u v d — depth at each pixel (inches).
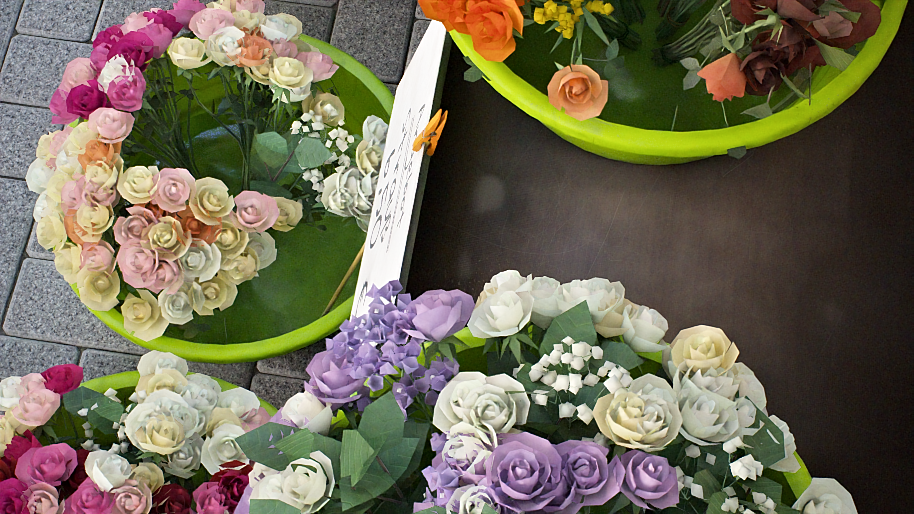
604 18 54.08
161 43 63.77
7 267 72.30
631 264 53.71
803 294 53.17
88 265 60.97
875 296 53.12
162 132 68.70
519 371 40.80
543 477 38.35
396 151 58.80
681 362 42.10
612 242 54.09
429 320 41.25
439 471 38.94
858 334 52.50
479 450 38.92
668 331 52.58
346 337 42.88
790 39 45.51
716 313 52.87
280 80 61.83
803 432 50.96
